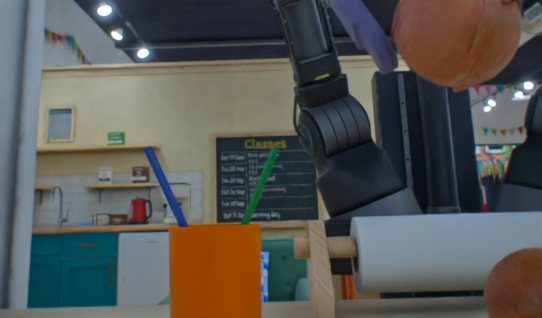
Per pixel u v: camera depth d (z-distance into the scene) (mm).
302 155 4813
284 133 4849
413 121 1092
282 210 4715
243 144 4846
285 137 4851
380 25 9291
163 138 4886
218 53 10658
